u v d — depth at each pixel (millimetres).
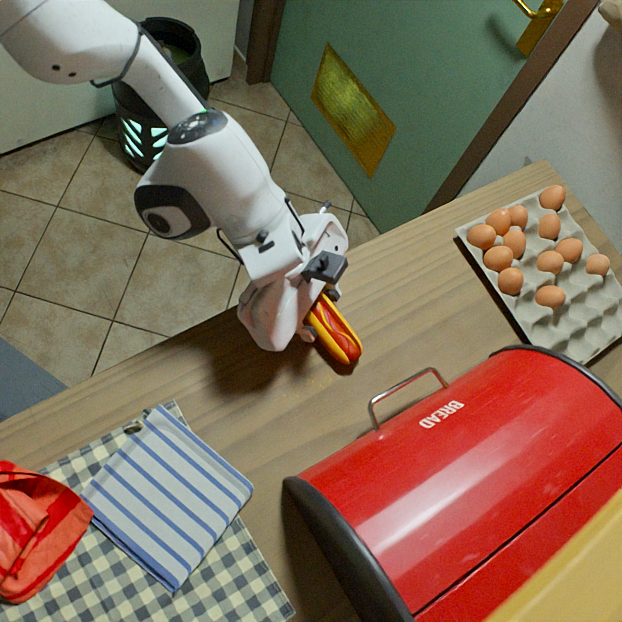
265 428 707
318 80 1857
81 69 523
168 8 1616
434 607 489
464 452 592
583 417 619
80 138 1857
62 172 1789
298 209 1937
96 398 673
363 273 831
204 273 1760
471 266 883
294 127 2084
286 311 683
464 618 490
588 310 878
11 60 1442
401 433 647
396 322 811
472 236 865
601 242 976
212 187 577
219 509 646
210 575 621
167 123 680
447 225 905
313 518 619
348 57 1665
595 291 903
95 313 1628
